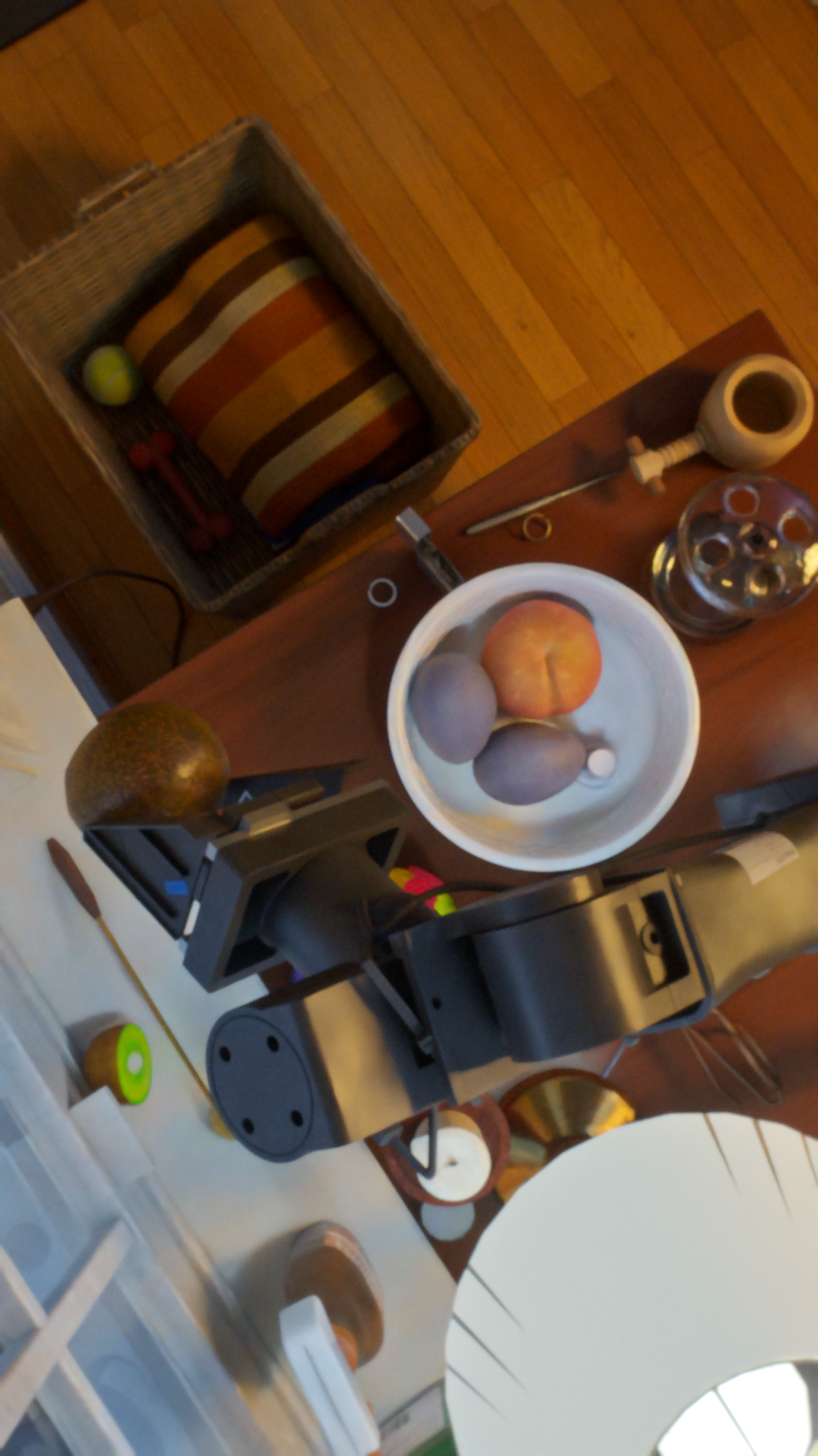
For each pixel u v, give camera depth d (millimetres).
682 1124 626
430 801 1043
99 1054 1012
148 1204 1014
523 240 1747
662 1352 498
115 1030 1022
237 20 1759
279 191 1586
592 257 1746
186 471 1724
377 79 1756
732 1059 1103
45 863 1067
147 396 1728
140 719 712
